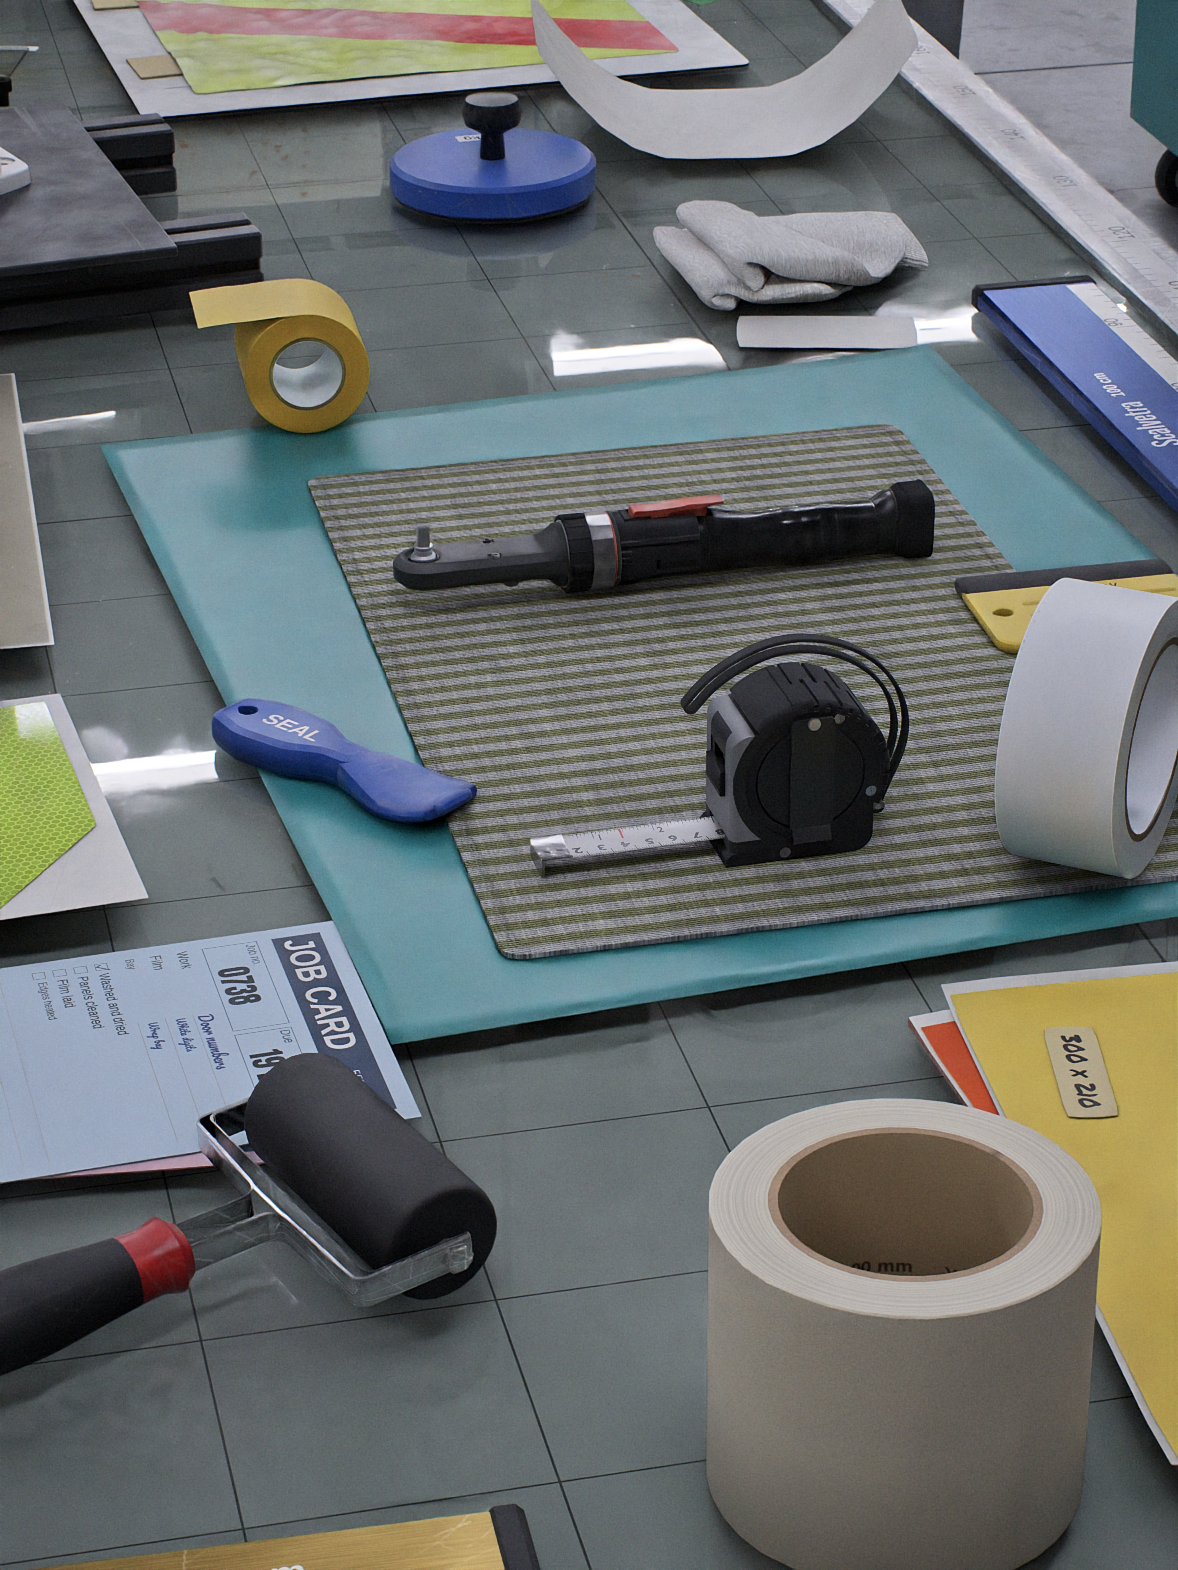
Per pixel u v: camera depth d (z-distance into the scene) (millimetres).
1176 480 1790
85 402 1963
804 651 1447
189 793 1556
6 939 1446
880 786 1464
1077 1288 1055
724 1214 1075
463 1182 1196
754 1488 1083
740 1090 1342
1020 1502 1072
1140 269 2108
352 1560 1069
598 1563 1104
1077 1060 1326
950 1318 1030
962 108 2390
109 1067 1337
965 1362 1038
